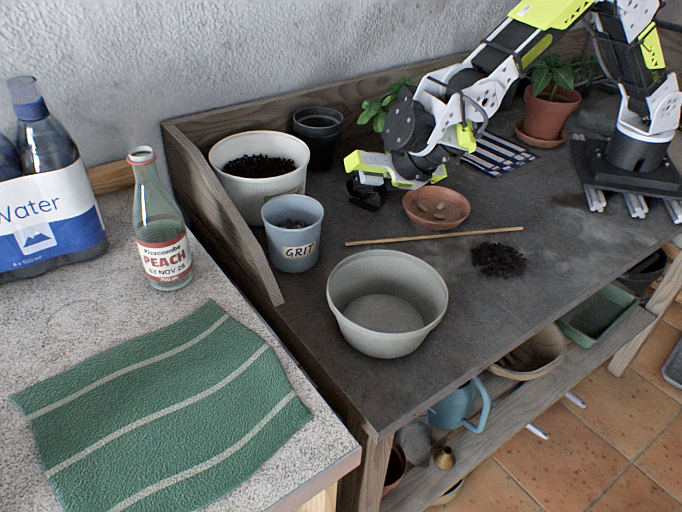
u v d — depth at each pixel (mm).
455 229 809
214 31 789
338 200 863
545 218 842
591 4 611
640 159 893
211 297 613
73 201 595
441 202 849
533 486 1352
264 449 458
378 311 654
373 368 587
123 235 702
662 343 1768
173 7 735
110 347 548
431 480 1046
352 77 1005
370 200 866
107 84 738
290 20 856
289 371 531
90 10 673
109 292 614
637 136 856
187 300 608
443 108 625
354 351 606
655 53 720
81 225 618
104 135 776
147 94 781
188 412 487
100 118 759
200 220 803
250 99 896
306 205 719
